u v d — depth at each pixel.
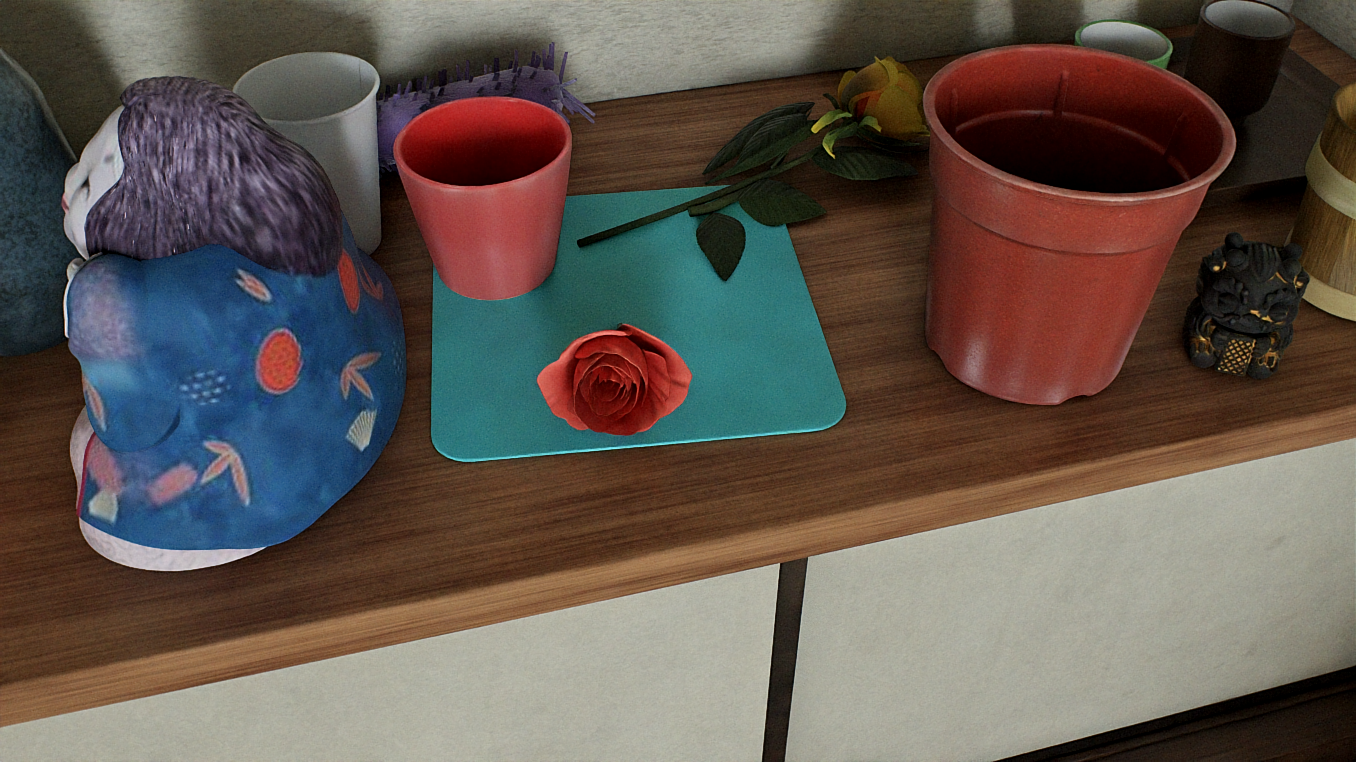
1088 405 0.751
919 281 0.840
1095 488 0.732
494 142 0.836
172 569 0.652
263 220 0.614
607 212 0.895
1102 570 0.915
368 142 0.804
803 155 0.922
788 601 0.778
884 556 0.833
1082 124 0.764
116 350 0.594
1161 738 1.094
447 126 0.819
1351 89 0.793
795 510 0.688
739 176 0.933
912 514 0.701
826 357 0.780
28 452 0.718
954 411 0.747
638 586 0.677
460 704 0.759
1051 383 0.734
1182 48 1.063
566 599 0.668
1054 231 0.653
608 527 0.678
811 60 1.044
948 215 0.704
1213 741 1.096
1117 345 0.727
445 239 0.780
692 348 0.785
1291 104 1.009
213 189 0.601
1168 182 0.732
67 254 0.745
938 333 0.763
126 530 0.640
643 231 0.878
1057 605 0.929
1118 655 1.001
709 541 0.672
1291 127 0.982
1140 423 0.740
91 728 0.685
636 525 0.680
